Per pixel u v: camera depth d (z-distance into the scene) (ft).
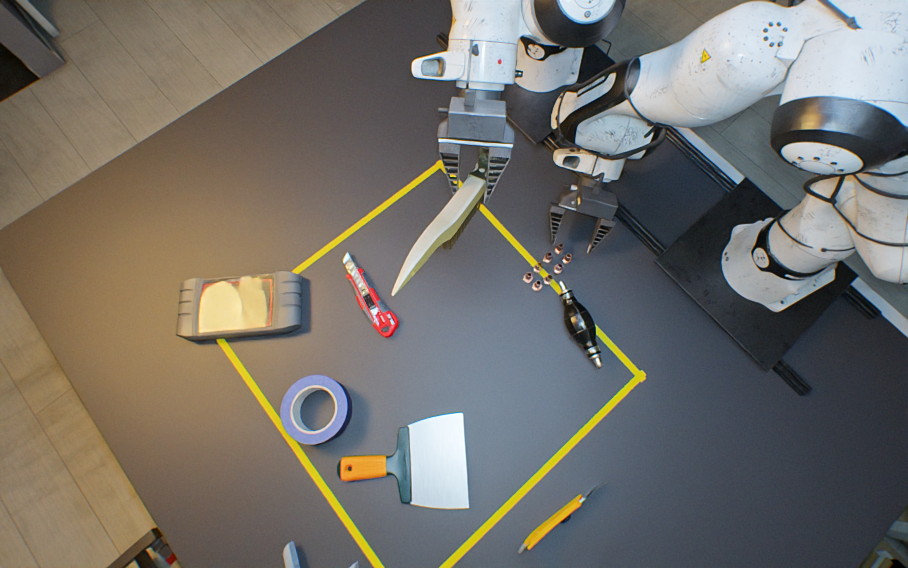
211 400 3.188
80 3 7.190
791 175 6.448
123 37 7.011
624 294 3.441
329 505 3.005
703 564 2.927
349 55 4.046
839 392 3.248
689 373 3.276
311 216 3.598
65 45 6.956
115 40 6.993
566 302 3.289
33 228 3.543
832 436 3.162
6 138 6.482
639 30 7.160
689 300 3.433
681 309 3.412
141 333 3.318
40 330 3.316
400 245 3.536
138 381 3.220
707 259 3.437
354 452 3.100
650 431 3.159
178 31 7.055
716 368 3.289
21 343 5.656
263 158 3.741
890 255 2.213
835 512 3.023
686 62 1.890
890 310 3.436
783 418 3.193
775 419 3.191
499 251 3.530
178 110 6.647
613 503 3.025
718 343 3.341
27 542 5.031
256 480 3.044
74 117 6.594
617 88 2.240
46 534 5.055
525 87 3.849
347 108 3.888
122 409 3.165
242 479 3.044
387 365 3.271
